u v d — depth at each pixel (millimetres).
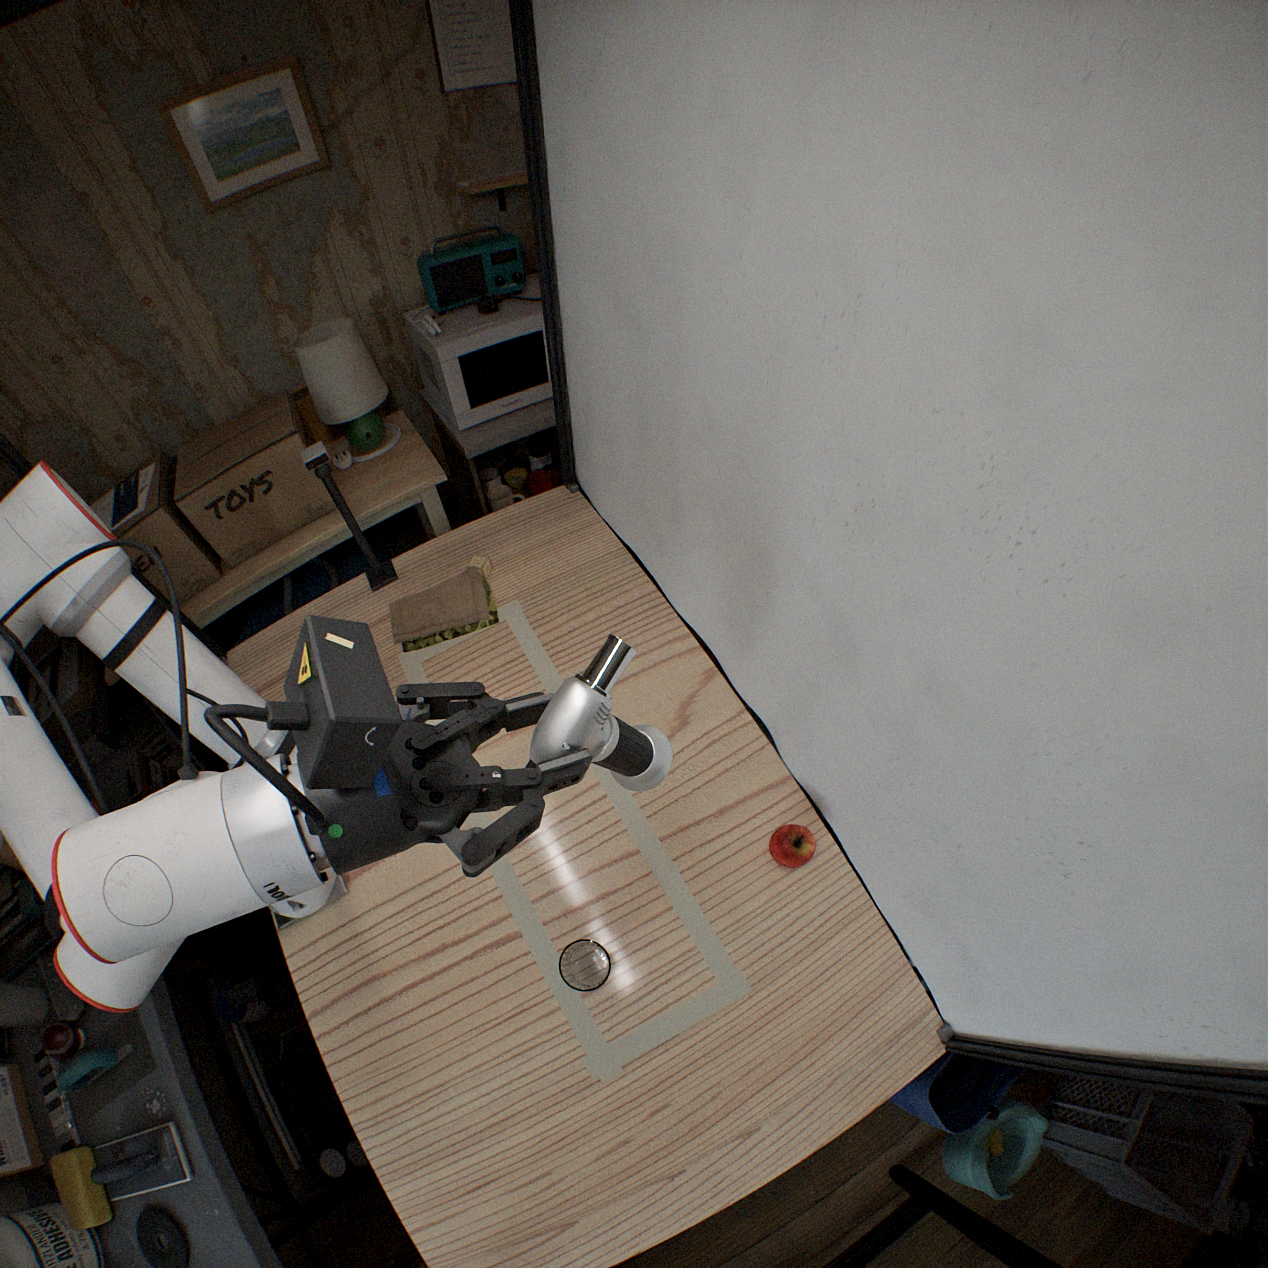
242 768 233
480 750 819
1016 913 457
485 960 711
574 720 322
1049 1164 1161
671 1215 590
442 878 750
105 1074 588
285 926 712
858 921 729
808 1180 1203
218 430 855
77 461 797
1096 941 361
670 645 885
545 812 785
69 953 232
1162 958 294
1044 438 229
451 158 726
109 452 845
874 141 176
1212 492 155
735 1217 1171
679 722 835
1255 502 136
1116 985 349
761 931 726
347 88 485
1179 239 98
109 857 180
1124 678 258
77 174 346
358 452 1126
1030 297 179
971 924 538
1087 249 135
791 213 267
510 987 699
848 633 522
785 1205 1179
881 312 271
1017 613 320
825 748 681
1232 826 213
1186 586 192
